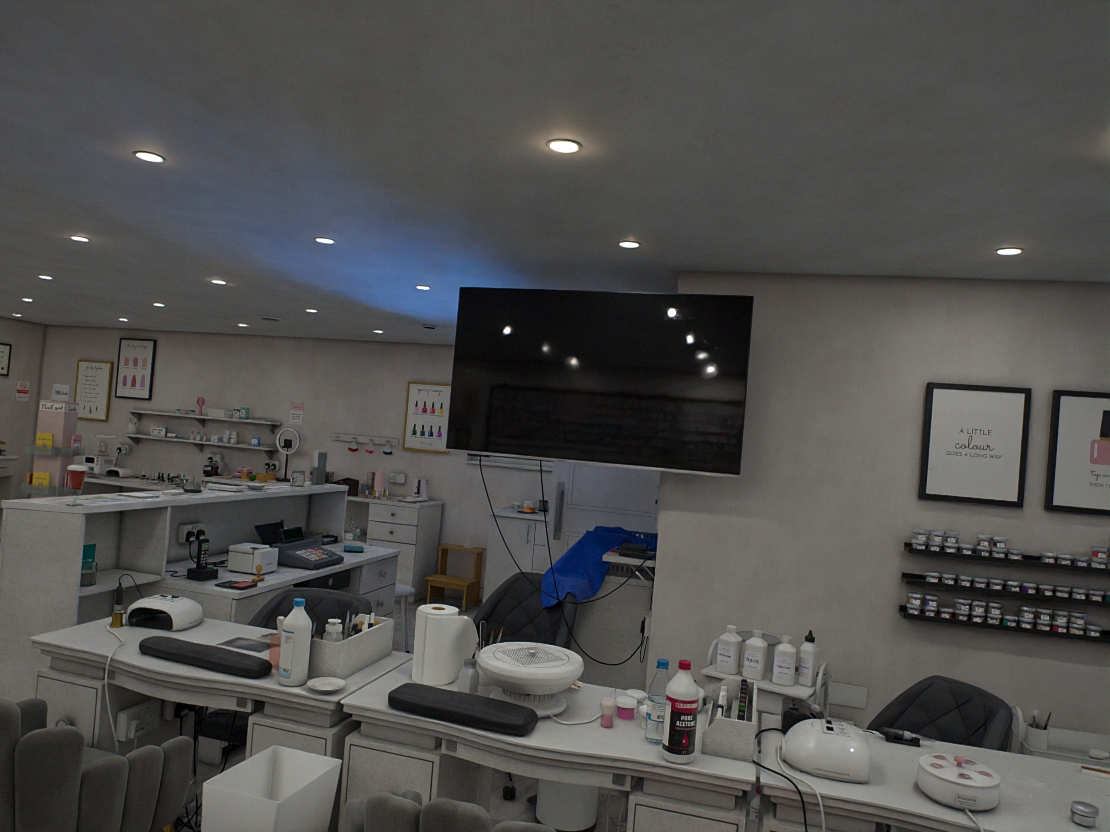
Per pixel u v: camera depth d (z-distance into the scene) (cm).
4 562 297.0
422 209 272.0
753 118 174.8
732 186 221.5
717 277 331.5
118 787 189.4
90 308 657.3
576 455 319.5
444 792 214.9
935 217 233.1
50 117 208.9
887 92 156.6
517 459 706.5
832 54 143.7
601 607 372.4
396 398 730.1
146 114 201.7
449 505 711.6
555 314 324.4
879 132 176.2
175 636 262.4
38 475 506.7
